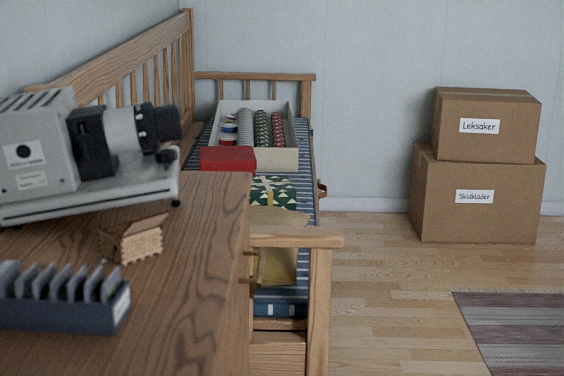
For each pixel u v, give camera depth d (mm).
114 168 1018
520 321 2352
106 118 996
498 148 2874
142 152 1098
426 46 3090
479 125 2850
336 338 2231
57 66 1486
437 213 2946
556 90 3151
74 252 907
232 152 2111
